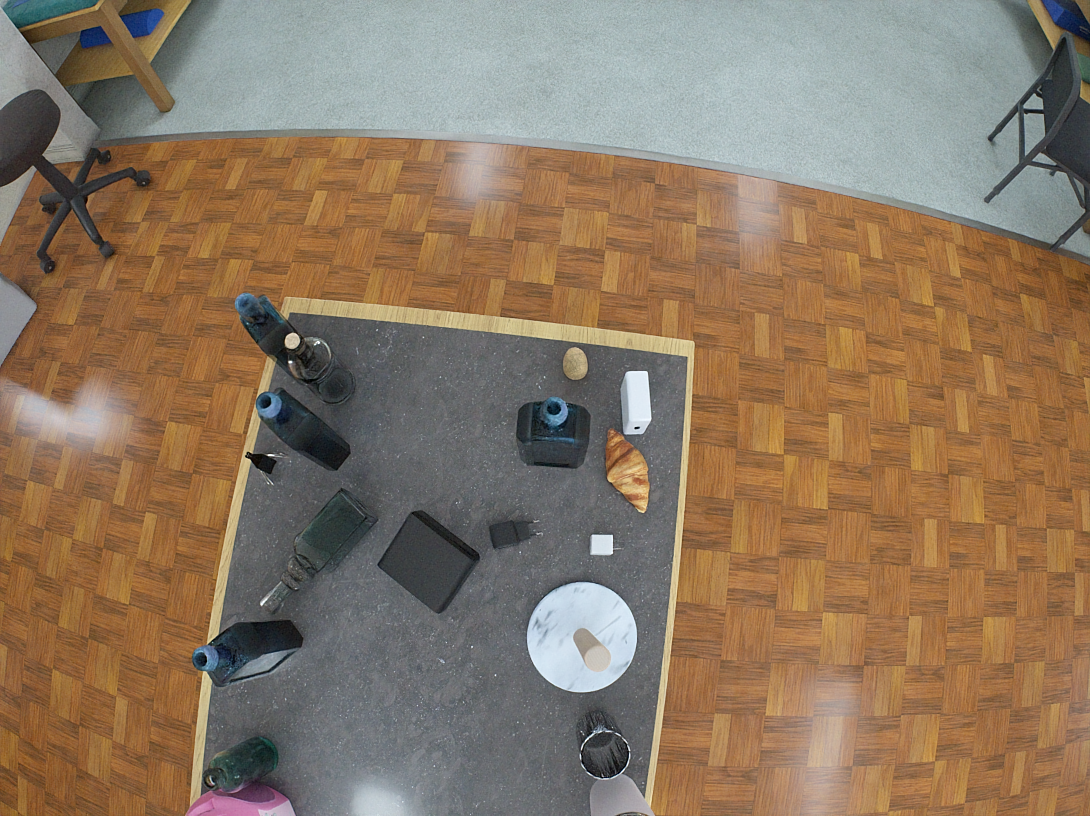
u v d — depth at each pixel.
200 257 1.931
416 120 2.092
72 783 1.396
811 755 1.472
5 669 1.492
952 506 1.674
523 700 0.841
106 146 2.118
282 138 2.083
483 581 0.892
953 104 2.187
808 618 1.587
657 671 0.853
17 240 1.992
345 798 0.791
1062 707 1.463
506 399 0.975
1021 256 1.954
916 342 1.836
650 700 0.840
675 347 1.003
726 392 1.782
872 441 1.737
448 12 2.286
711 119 2.097
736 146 2.060
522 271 1.898
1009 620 1.562
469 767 0.810
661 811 1.437
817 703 1.516
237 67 2.222
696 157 2.040
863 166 2.050
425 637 0.867
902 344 1.833
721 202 1.982
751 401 1.774
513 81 2.149
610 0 2.309
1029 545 1.630
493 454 0.949
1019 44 2.385
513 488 0.934
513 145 2.050
